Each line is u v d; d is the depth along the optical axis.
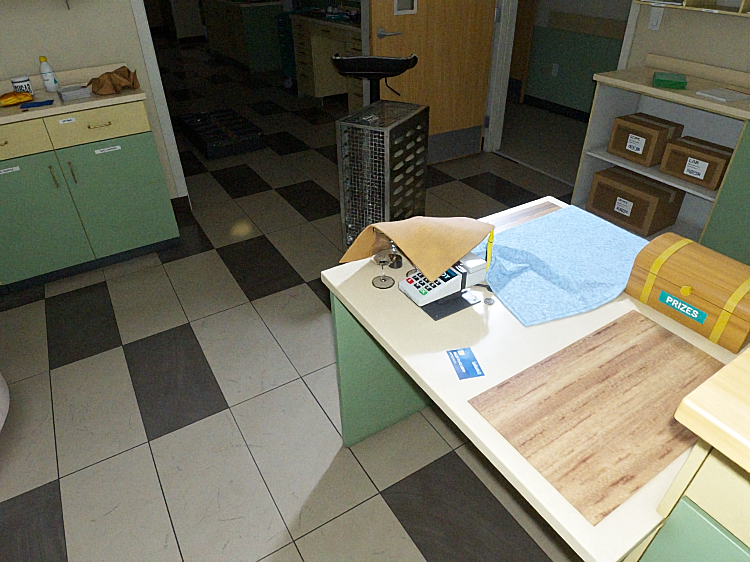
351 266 1.307
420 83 3.438
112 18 2.513
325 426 1.782
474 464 1.641
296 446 1.711
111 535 1.440
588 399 0.912
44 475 1.609
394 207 2.295
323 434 1.753
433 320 1.116
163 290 2.502
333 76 5.249
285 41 5.589
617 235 1.415
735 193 2.129
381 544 1.421
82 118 2.234
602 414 0.881
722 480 0.612
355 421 1.649
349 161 2.352
